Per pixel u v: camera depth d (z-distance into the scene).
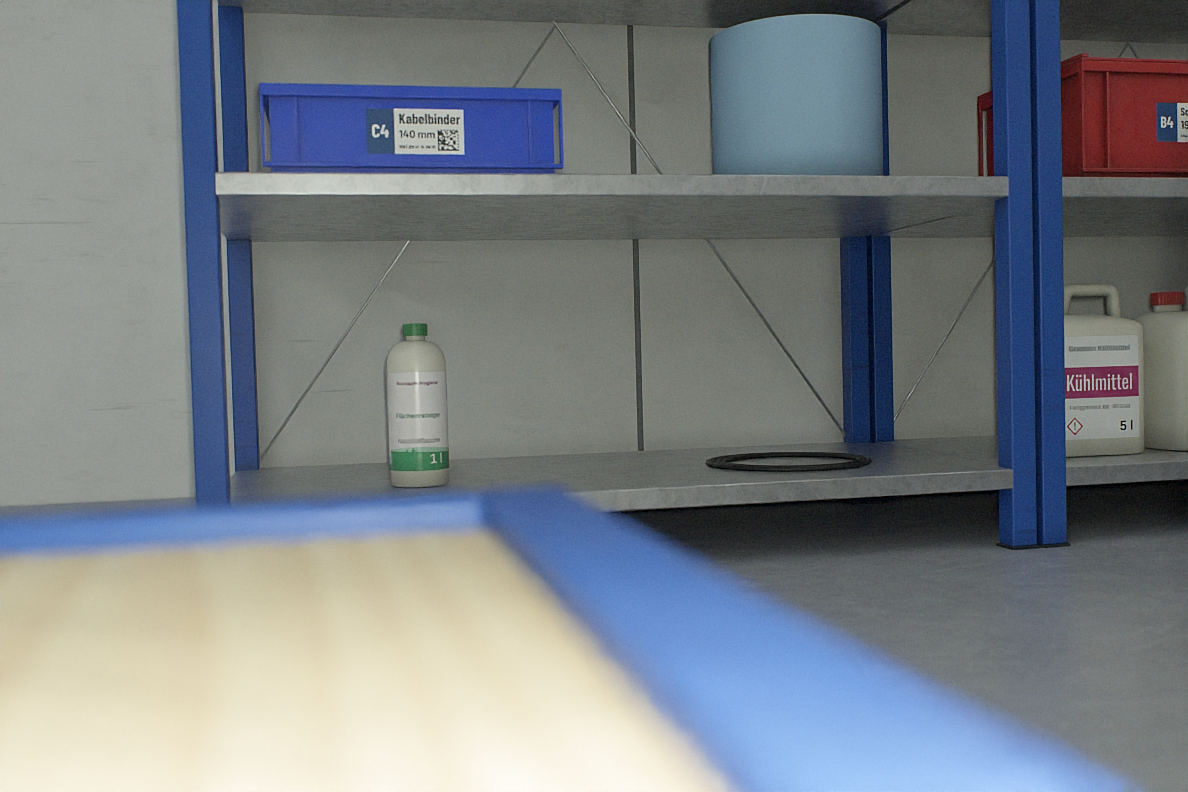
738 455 2.004
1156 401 1.970
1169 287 2.497
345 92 1.549
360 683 0.258
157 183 2.068
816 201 1.719
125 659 0.285
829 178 1.663
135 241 2.063
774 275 2.311
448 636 0.300
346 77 2.130
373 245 2.149
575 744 0.214
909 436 2.382
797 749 0.173
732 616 0.261
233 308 2.035
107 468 2.064
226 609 0.340
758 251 2.303
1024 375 1.735
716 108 1.809
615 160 2.238
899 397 2.375
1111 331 1.884
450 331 2.182
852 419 2.282
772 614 0.262
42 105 2.025
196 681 0.264
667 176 1.614
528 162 1.613
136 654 0.290
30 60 2.018
